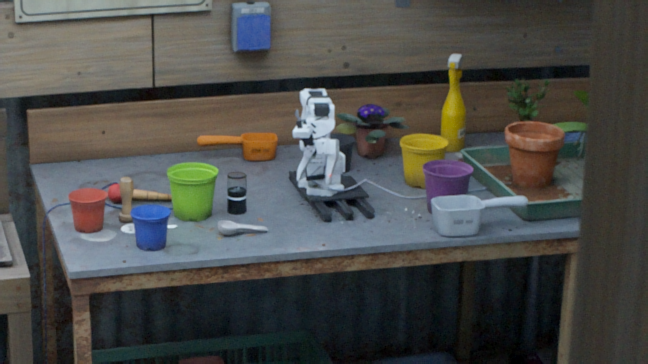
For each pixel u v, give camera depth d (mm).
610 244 468
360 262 3767
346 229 3841
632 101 444
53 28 4172
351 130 4257
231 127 4346
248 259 3703
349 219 3899
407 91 4399
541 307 4914
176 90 4426
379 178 4158
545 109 4499
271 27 4283
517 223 3874
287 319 4771
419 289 4813
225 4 4233
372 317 4813
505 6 4381
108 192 3995
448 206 3840
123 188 3856
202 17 4236
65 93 4251
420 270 4788
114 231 3844
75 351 3736
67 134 4267
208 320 4725
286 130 4380
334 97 4367
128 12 4177
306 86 4480
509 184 4097
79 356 3732
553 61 4474
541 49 4453
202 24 4244
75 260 3688
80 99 4370
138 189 4098
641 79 436
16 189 4441
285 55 4322
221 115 4327
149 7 4182
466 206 3846
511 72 4577
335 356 4852
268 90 4467
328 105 3751
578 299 495
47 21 4161
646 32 430
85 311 3690
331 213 3873
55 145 4273
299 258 3726
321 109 3750
